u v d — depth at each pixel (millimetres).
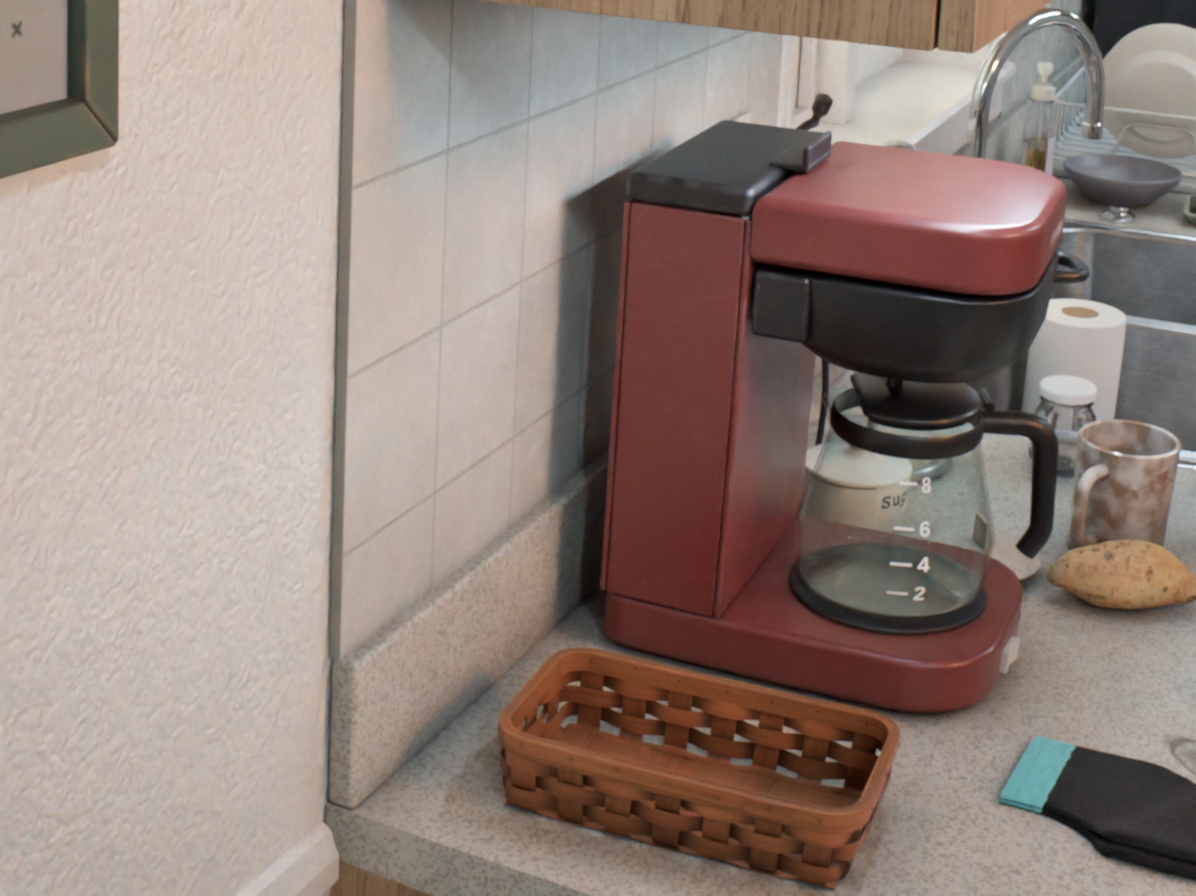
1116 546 1277
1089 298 2328
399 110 1013
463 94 1078
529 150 1165
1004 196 1146
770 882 956
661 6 904
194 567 898
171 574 881
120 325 827
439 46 1046
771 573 1253
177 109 849
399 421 1051
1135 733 1098
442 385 1094
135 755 868
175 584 885
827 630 1167
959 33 828
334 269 988
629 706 1111
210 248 884
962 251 1077
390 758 1062
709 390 1170
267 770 980
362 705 1023
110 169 810
